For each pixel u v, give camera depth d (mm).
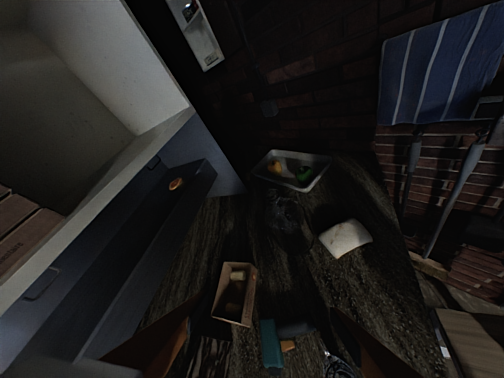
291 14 535
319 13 490
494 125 307
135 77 569
